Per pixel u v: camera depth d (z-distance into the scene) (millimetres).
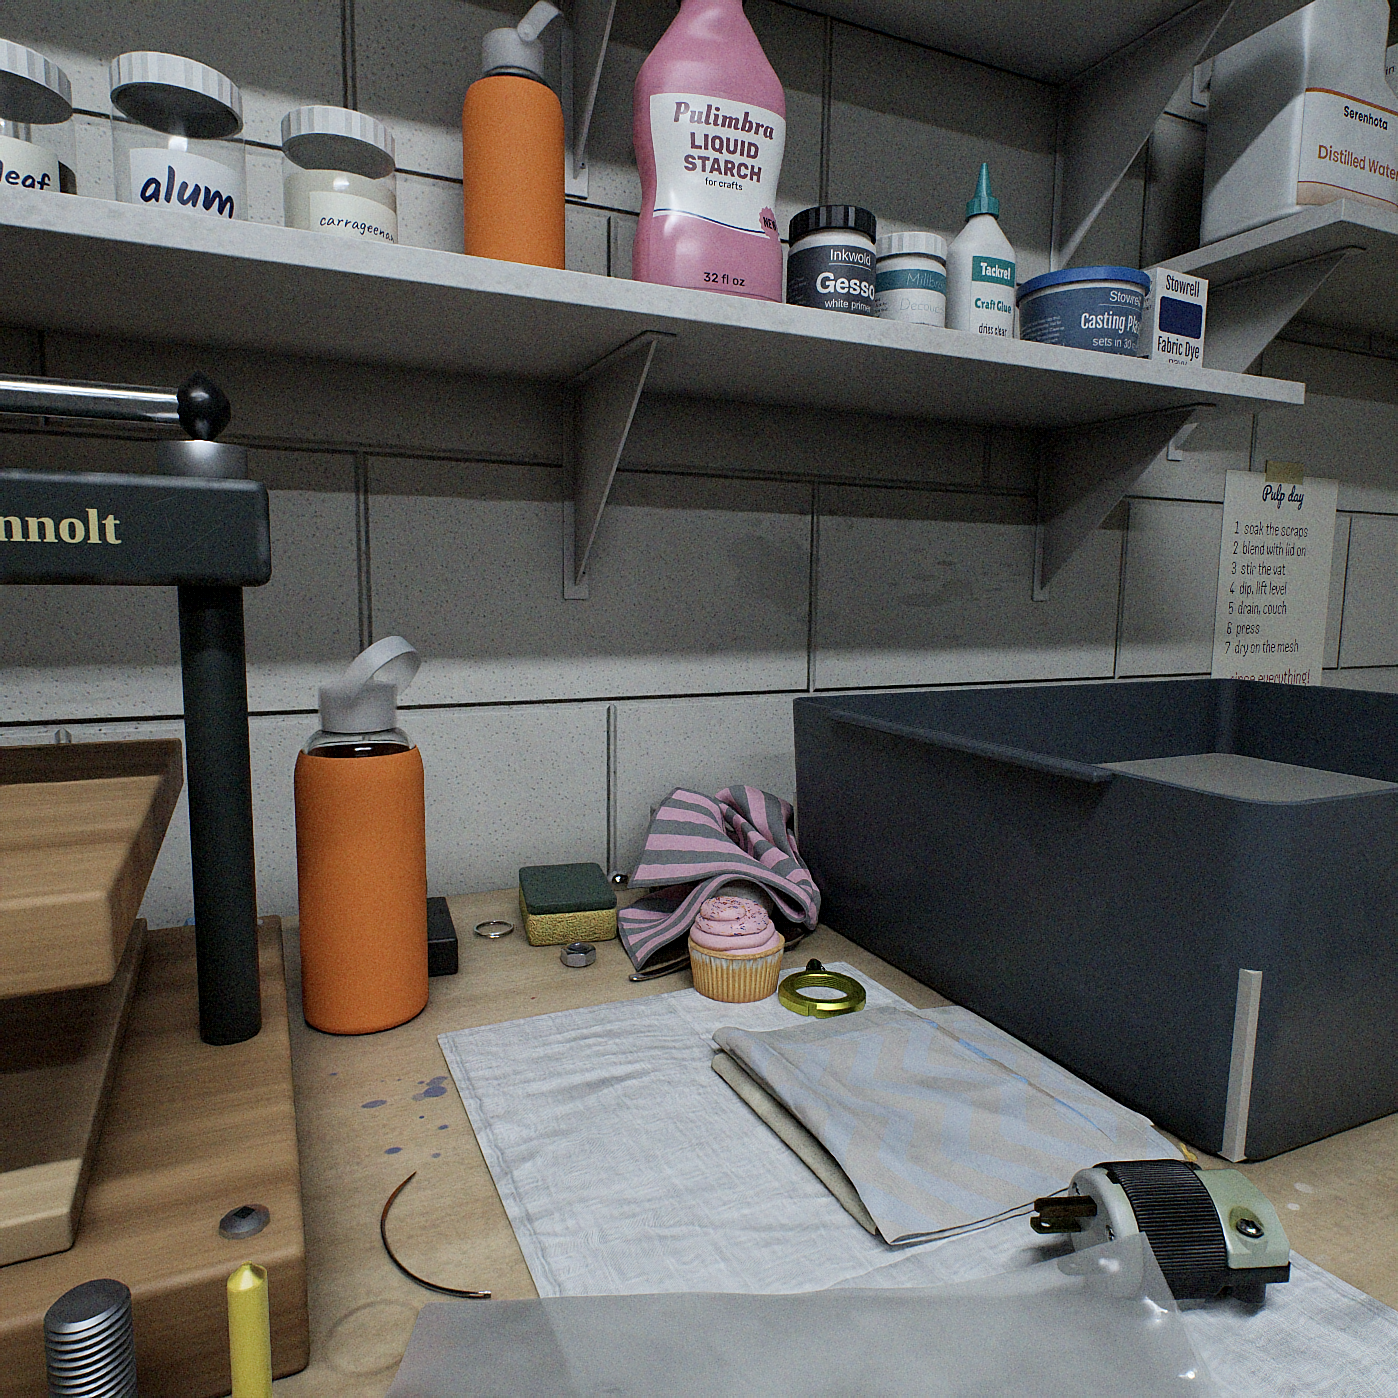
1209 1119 430
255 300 556
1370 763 837
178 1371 293
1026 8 827
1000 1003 549
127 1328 257
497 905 762
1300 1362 314
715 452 843
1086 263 995
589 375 733
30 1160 324
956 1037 522
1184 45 837
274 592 707
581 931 681
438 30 711
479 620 772
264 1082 404
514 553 778
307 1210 390
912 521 939
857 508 911
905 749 611
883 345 648
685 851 722
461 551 760
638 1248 369
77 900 281
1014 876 530
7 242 464
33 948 277
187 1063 419
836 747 685
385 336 635
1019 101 937
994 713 836
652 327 605
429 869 778
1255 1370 311
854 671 930
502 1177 411
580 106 739
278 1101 389
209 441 402
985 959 558
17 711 648
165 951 545
